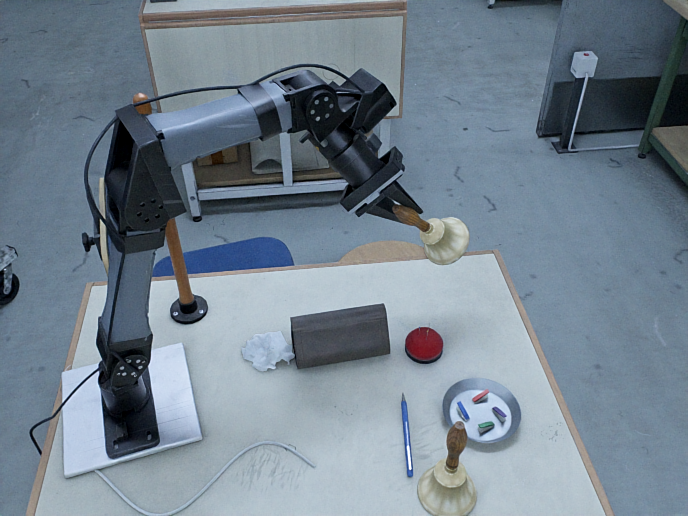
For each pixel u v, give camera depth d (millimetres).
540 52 4033
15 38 4253
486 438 994
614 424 2042
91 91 3703
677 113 3283
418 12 4521
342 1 2267
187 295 1162
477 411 1030
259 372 1093
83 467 953
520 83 3732
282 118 846
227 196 2752
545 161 3138
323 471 956
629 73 3109
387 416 1026
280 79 863
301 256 2642
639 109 3243
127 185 778
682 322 2358
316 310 1198
